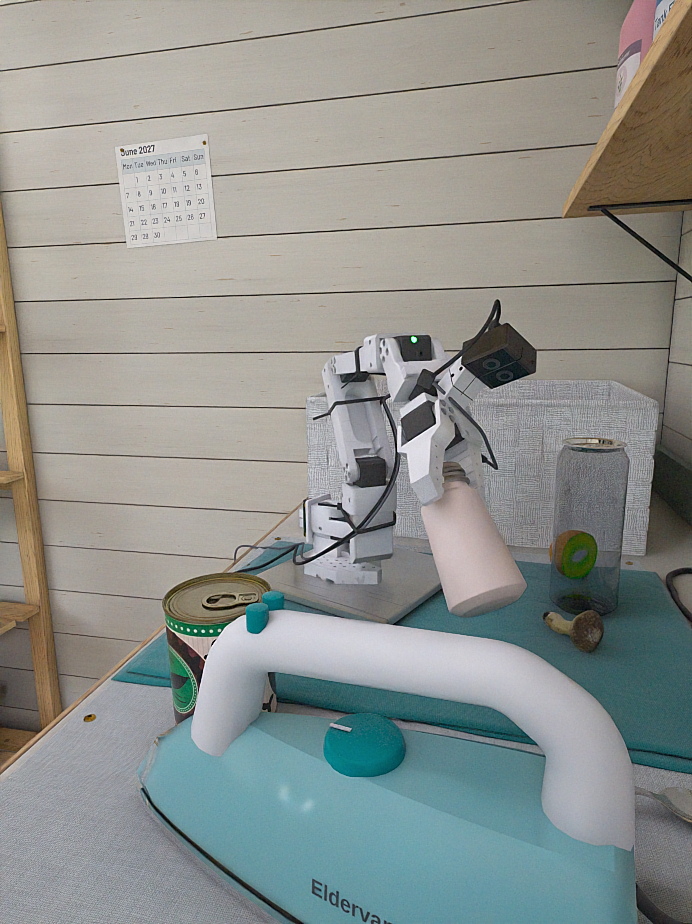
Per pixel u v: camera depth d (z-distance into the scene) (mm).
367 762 289
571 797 252
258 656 306
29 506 1470
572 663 523
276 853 296
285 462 1326
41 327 1402
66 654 1574
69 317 1380
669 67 462
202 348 1319
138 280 1323
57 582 1536
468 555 416
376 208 1176
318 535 717
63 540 1506
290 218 1219
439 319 1189
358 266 1206
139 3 1207
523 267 1135
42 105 1296
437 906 252
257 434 1328
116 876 327
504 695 258
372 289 1208
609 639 563
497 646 268
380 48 1120
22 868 334
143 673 516
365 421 679
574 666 519
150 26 1210
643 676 502
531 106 1081
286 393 1294
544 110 1077
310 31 1146
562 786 255
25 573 1511
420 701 470
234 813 314
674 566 756
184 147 1240
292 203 1212
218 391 1330
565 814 255
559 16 1045
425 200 1152
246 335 1289
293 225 1220
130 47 1228
